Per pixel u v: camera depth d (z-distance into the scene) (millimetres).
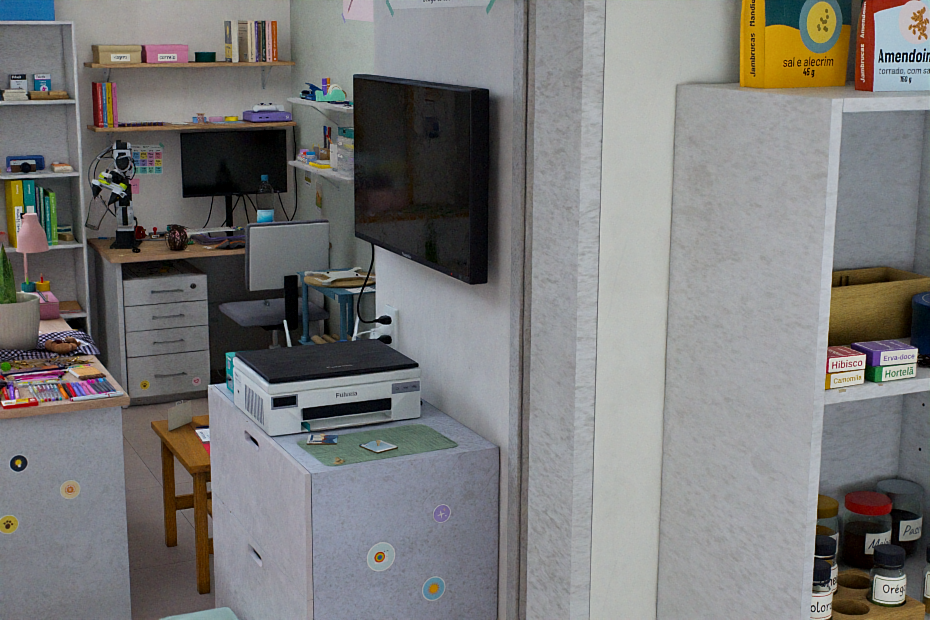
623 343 1756
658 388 1793
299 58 7058
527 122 2967
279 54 7152
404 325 3694
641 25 1677
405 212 3425
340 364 3387
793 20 1630
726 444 1678
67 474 4089
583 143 1676
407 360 3429
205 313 6685
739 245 1620
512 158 3020
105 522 4166
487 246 3121
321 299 6913
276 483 3224
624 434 1785
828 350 1569
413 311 3629
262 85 7144
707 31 1718
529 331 3068
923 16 1583
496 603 3302
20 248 5107
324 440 3237
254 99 7143
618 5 1659
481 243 3112
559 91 1710
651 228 1740
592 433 1764
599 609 1823
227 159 6966
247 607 3556
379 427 3364
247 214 7247
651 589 1852
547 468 1826
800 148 1506
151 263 6924
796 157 1513
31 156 6633
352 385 3344
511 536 3187
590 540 1796
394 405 3398
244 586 3565
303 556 3082
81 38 6724
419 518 3168
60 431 4055
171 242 6648
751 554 1651
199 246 6710
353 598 3136
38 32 6616
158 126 6745
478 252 3114
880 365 1572
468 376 3351
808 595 1575
